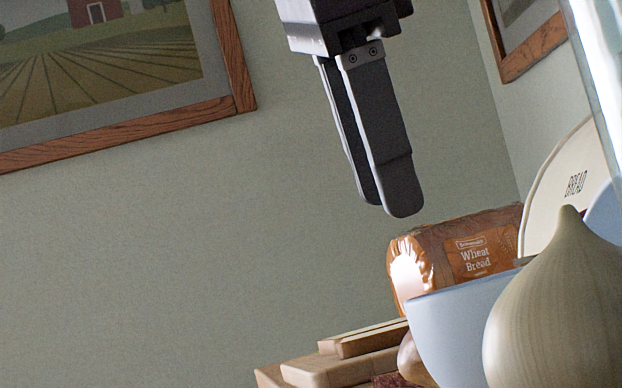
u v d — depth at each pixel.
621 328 0.470
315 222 2.883
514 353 0.483
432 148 2.913
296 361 1.367
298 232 2.878
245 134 2.888
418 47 2.929
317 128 2.900
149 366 2.834
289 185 2.885
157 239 2.857
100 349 2.831
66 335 2.828
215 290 2.857
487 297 0.554
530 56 2.496
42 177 2.852
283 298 2.865
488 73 2.922
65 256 2.842
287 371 1.324
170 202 2.866
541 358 0.476
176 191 2.868
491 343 0.494
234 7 2.910
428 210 2.901
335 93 0.946
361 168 0.955
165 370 2.836
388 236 2.890
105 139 2.846
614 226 0.651
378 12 0.864
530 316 0.481
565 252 0.496
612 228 0.652
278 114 2.897
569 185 1.318
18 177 2.849
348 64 0.880
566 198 1.322
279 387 1.364
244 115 2.892
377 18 0.875
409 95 2.919
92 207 2.854
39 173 2.853
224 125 2.887
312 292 2.870
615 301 0.474
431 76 2.926
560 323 0.474
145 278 2.849
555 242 0.508
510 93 2.787
